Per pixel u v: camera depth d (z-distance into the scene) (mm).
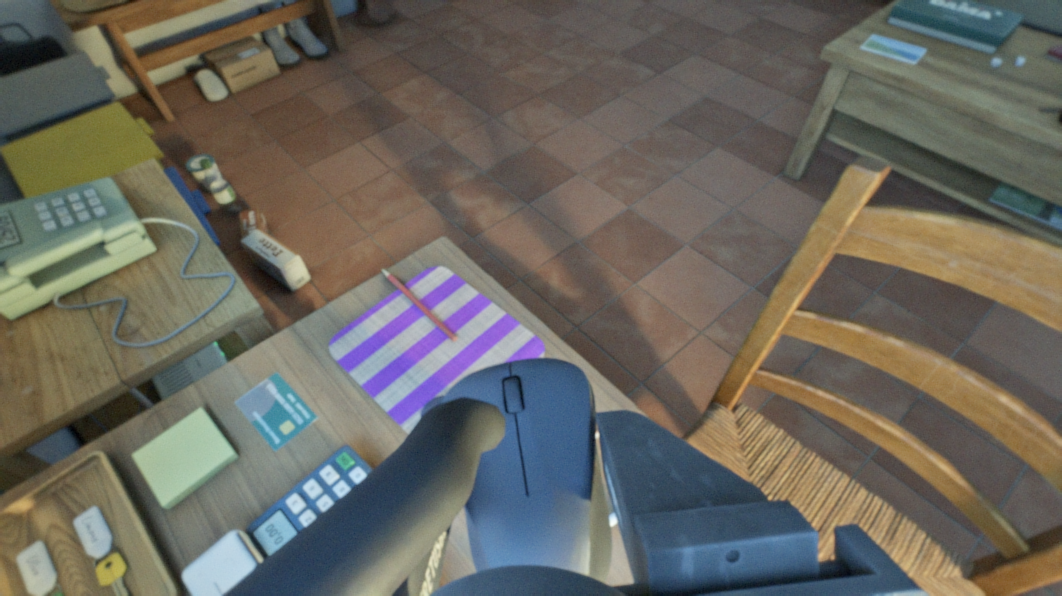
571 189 1933
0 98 1626
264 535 477
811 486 796
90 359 676
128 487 541
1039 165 1369
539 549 165
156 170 910
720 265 1684
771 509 115
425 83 2410
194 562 455
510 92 2338
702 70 2383
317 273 1732
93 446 570
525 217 1853
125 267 773
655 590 110
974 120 1422
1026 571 642
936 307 1552
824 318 689
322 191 1981
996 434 615
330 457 521
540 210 1871
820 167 1951
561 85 2355
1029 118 1324
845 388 1406
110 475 545
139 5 1992
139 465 545
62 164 1410
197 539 508
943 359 624
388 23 2782
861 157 578
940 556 734
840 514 769
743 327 1537
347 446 528
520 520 168
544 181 1965
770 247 1722
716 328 1538
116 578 482
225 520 517
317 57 2559
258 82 2466
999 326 1504
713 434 856
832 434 1331
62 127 1517
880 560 104
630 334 1539
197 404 597
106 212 794
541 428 184
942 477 693
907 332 1504
